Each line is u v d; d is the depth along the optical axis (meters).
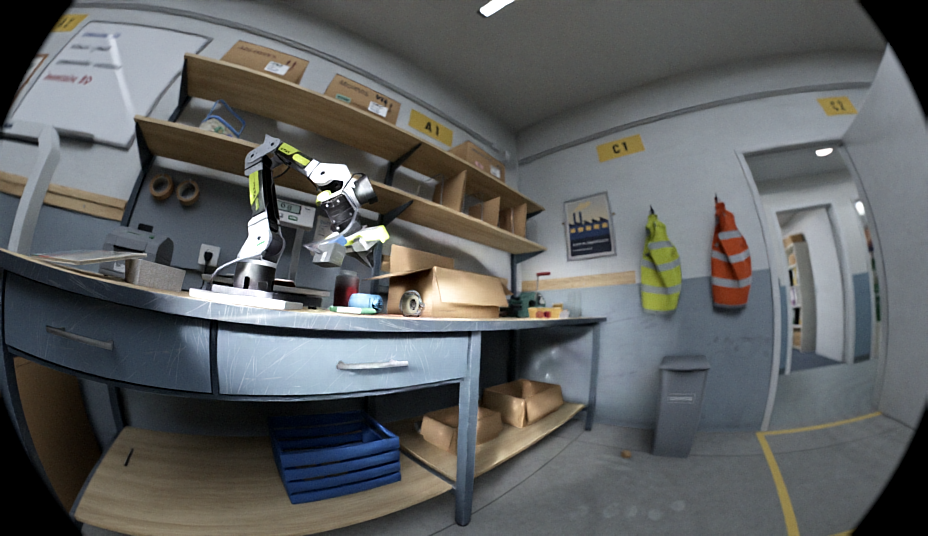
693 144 1.415
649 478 0.765
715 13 0.683
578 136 2.176
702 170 1.370
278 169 0.880
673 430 0.940
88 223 0.338
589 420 1.497
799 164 1.274
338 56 1.290
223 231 0.840
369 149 1.354
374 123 1.130
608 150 1.944
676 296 1.382
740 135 1.122
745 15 0.529
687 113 1.433
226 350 0.342
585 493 0.776
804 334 1.772
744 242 1.093
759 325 0.974
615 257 1.808
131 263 0.286
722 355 1.119
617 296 1.745
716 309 1.219
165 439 0.418
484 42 1.566
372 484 0.628
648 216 1.580
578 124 2.188
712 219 1.311
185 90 0.575
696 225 1.394
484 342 1.939
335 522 0.411
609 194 1.909
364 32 1.399
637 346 1.560
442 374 0.690
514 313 1.639
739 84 1.041
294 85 0.803
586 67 1.694
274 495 0.442
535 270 2.294
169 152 0.582
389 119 1.173
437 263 1.383
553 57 1.650
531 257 2.160
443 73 1.927
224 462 0.493
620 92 1.880
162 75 0.492
